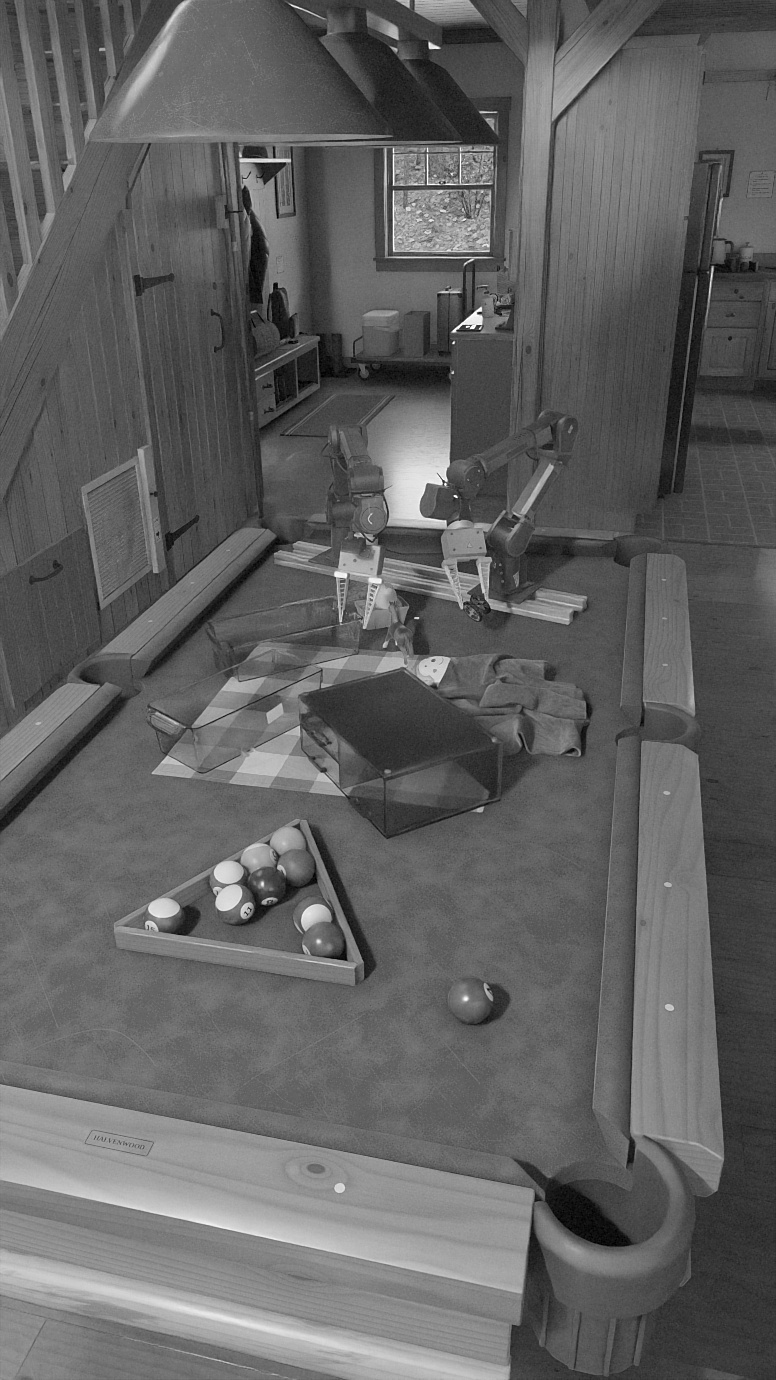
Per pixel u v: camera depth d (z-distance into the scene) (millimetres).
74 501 3833
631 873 1468
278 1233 993
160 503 4494
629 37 4224
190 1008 1306
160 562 4533
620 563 2796
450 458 5886
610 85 4414
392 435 7245
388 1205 1003
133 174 3992
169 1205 1020
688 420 5548
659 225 4613
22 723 1891
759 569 4781
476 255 8990
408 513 5630
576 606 2428
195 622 2386
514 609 2419
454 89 1846
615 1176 1100
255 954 1351
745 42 7793
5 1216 1160
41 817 1696
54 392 3633
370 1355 1082
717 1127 1093
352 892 1508
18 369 3385
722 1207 1881
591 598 2502
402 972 1357
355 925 1443
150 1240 1042
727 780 3169
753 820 2976
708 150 8149
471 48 8228
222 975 1358
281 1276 1087
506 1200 1006
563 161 4586
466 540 2262
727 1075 2152
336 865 1567
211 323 4846
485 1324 1042
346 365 9609
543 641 2283
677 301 4766
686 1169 1080
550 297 4857
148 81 1035
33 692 3643
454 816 1679
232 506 5321
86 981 1352
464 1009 1245
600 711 1990
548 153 4475
